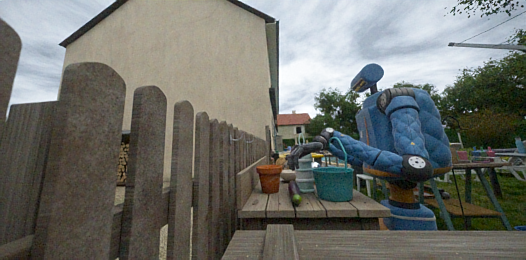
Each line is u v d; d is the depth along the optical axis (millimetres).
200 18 6629
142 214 295
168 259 370
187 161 449
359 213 524
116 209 281
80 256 202
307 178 742
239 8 6520
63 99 203
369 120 869
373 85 981
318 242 335
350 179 611
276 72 9992
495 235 332
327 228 562
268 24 6070
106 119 243
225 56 6219
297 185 721
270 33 6553
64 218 189
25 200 212
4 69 154
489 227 1810
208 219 585
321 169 747
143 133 308
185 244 416
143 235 294
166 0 6963
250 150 1444
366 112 893
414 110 636
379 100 790
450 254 283
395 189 858
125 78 6509
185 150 442
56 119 199
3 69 153
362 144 640
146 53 6609
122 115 268
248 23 6361
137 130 299
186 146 448
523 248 290
